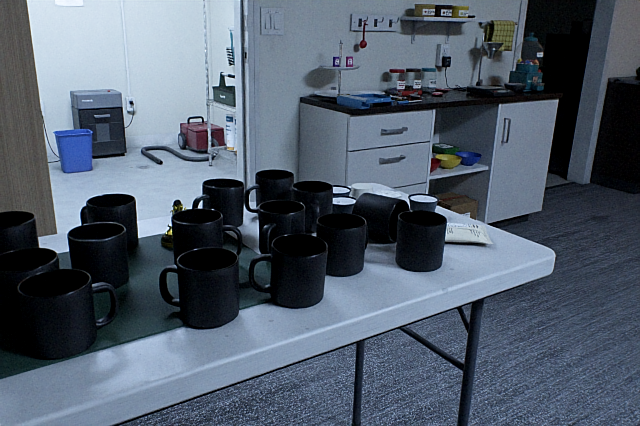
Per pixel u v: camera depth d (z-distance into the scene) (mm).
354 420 1712
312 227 1194
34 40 4629
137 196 3893
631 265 2987
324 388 1927
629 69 4408
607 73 4261
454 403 1869
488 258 1125
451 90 3281
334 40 2872
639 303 2579
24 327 751
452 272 1057
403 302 942
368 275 1035
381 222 1157
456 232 1194
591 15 5436
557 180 4578
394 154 2744
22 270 795
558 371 2057
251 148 2771
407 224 1035
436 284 1007
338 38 2882
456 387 1951
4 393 690
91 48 4879
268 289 930
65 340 749
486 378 2005
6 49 2027
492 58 3307
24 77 2091
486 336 2274
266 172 1366
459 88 3368
